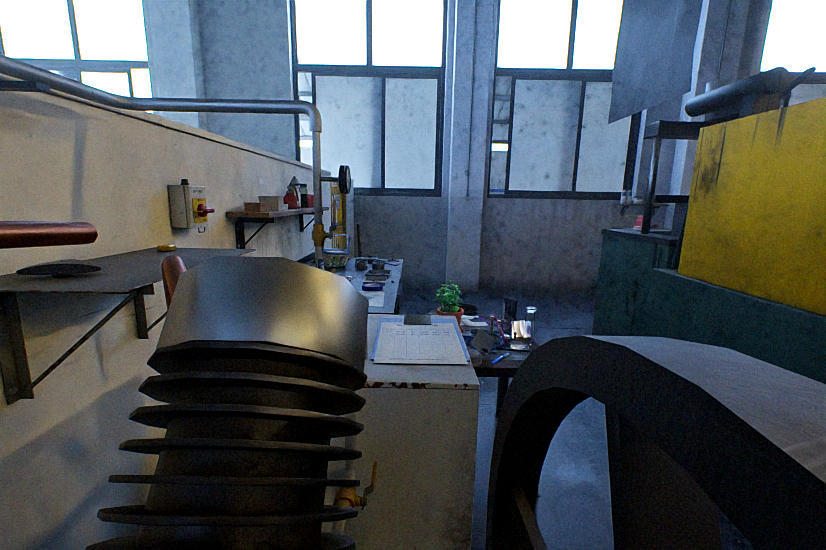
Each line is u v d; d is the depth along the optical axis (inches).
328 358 10.22
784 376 5.41
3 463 33.47
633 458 6.94
